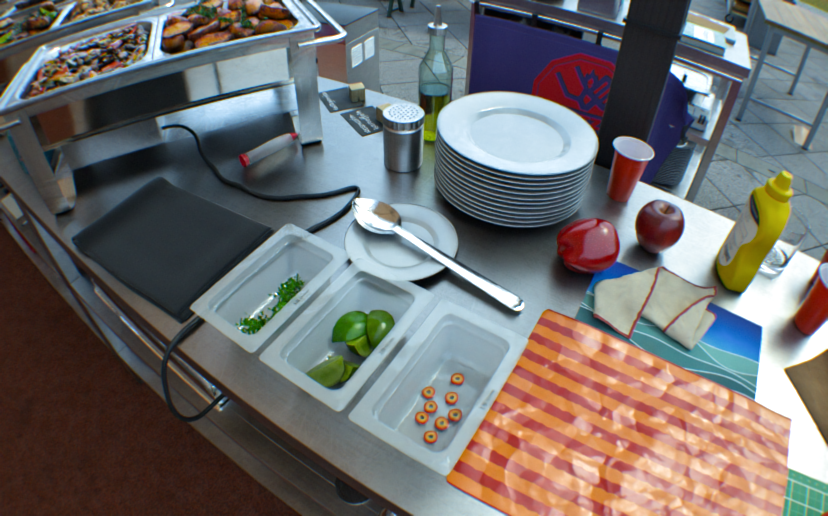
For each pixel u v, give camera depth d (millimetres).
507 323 593
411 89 2999
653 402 506
